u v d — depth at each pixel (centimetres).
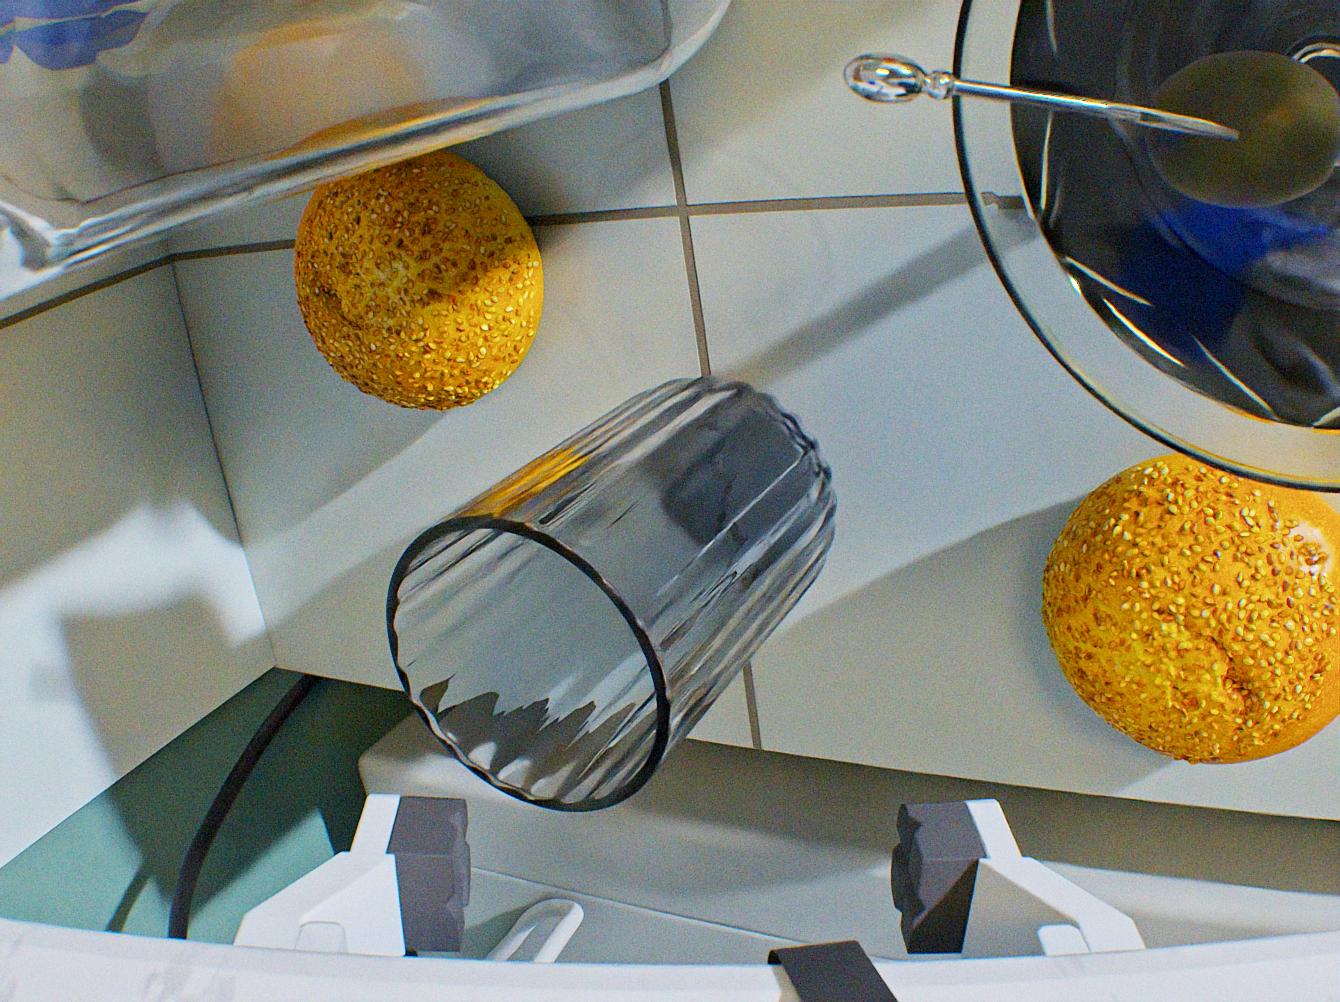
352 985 13.6
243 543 43.5
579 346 33.8
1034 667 31.4
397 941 17.8
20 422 35.0
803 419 31.6
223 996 13.2
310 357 38.5
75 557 37.1
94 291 37.0
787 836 38.0
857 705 34.3
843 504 32.1
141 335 38.9
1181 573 25.1
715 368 32.2
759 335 31.2
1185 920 32.2
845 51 27.4
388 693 52.6
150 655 40.0
